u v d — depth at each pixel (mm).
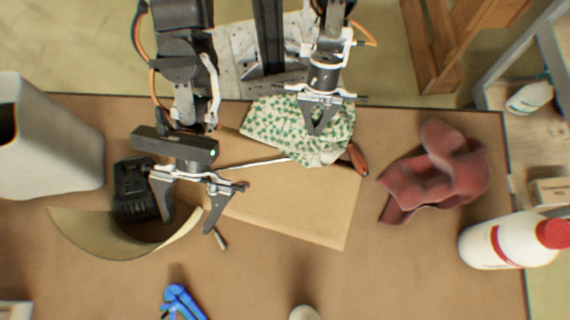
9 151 542
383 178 775
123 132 819
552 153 1268
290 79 1043
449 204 723
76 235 626
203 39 588
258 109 819
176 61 526
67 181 704
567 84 930
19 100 553
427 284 717
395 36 1649
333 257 734
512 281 718
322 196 771
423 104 1546
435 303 707
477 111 832
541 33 1005
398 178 755
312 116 806
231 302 710
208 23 543
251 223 756
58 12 1702
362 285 718
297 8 1698
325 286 718
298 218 757
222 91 1045
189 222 631
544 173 1246
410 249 738
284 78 1044
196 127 572
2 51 1641
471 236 682
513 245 560
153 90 566
